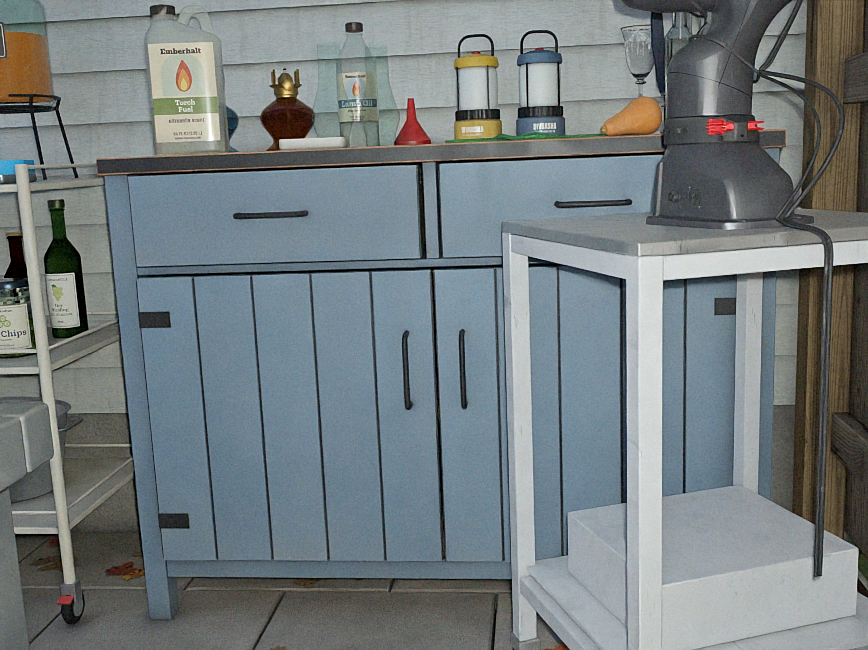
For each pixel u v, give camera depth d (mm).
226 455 1734
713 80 1201
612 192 1576
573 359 1635
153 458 1754
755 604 1246
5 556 604
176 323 1697
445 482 1700
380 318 1657
